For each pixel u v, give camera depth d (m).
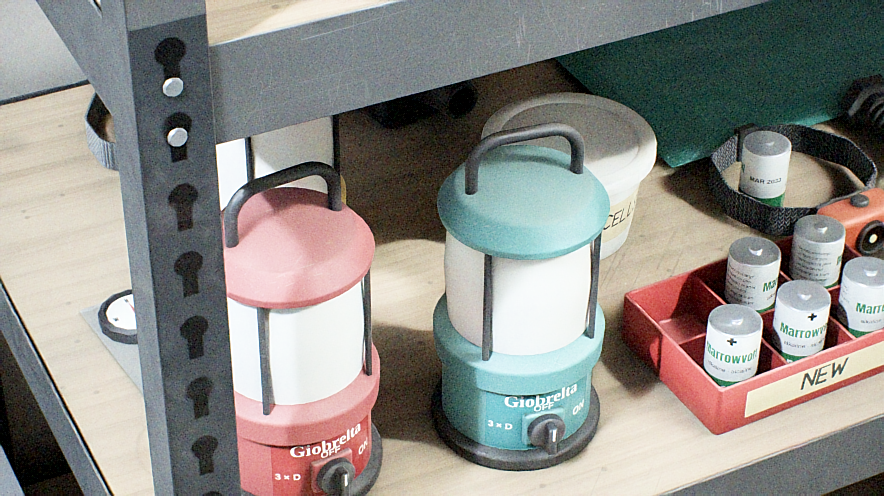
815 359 1.227
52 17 0.961
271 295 1.061
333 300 1.081
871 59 1.555
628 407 1.242
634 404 1.245
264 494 1.155
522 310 1.127
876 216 1.351
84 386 1.255
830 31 1.588
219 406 0.969
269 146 1.221
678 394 1.246
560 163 1.140
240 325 1.086
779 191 1.385
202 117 0.869
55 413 1.262
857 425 1.228
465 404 1.186
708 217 1.406
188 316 0.928
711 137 1.469
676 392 1.247
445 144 1.477
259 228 1.084
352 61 0.893
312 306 1.075
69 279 1.343
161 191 0.881
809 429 1.227
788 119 1.489
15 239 1.379
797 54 1.558
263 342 1.081
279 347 1.086
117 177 1.440
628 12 0.953
